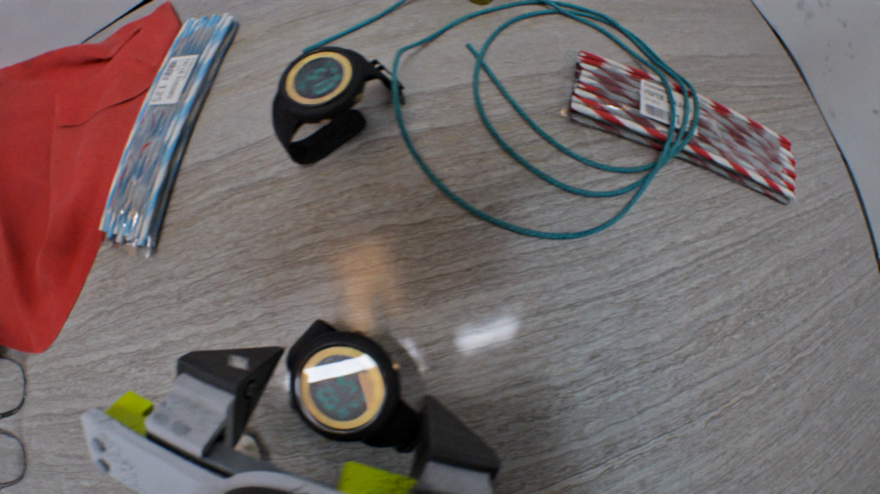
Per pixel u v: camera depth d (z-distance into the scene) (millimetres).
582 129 260
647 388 221
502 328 232
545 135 255
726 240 241
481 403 223
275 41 284
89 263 246
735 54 279
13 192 223
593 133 259
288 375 228
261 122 267
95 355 231
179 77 257
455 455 134
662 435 214
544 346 229
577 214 246
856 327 220
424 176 254
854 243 237
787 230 241
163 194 249
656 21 285
